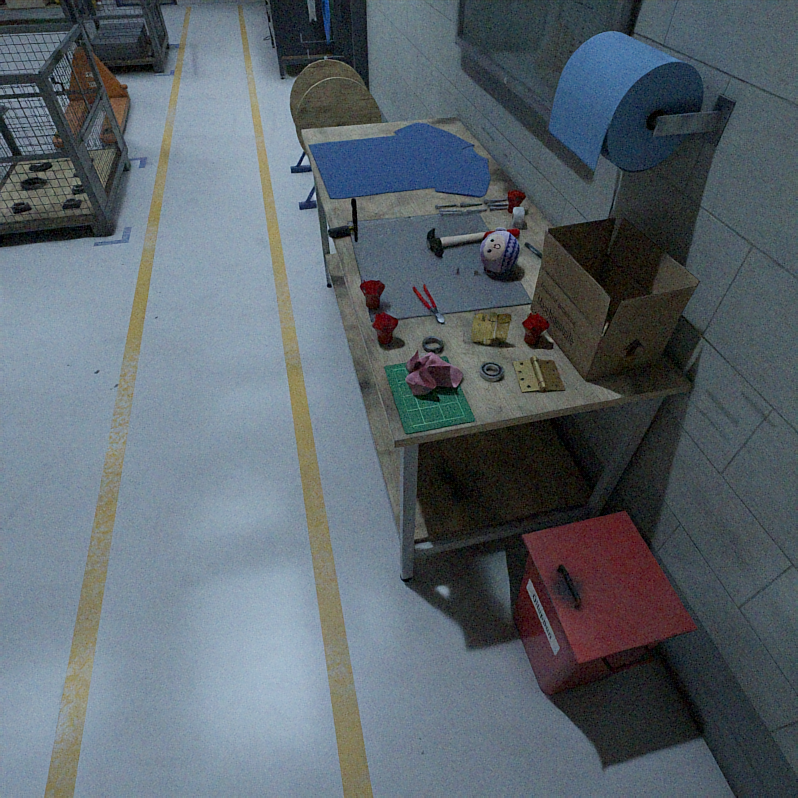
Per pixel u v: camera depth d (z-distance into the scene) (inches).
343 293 105.95
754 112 40.82
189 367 103.53
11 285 122.18
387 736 60.86
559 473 75.85
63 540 77.62
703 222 47.67
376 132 97.94
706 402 51.22
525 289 63.46
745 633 51.51
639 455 63.65
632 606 51.44
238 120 196.66
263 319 114.22
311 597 72.05
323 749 59.93
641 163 46.90
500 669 65.93
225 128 190.99
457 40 92.81
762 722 51.30
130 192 155.29
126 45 226.01
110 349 107.01
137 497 82.83
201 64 246.37
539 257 68.13
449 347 55.97
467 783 57.87
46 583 73.09
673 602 51.75
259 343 108.70
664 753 59.95
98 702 63.02
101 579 73.53
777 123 39.14
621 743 60.58
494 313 53.67
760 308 43.38
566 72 48.64
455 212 75.74
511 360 54.64
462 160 89.05
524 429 81.54
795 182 38.58
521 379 52.69
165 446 89.90
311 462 87.80
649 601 51.80
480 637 68.59
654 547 63.94
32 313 114.98
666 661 65.61
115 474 85.79
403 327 58.24
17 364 103.70
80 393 98.38
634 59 42.77
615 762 59.32
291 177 163.24
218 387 99.78
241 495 83.25
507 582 73.76
